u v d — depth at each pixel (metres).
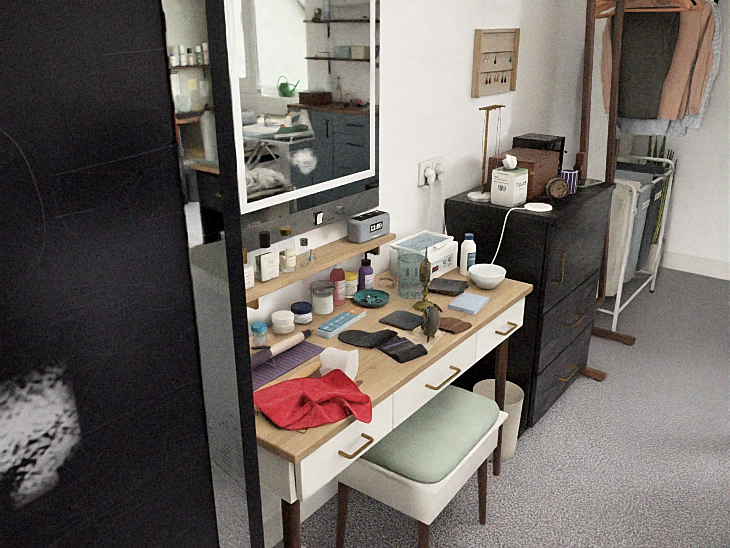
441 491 1.707
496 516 2.135
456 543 2.024
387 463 1.698
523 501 2.202
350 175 1.872
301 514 2.098
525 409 2.448
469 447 1.762
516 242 2.269
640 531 2.070
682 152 4.055
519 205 2.300
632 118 3.260
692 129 3.983
